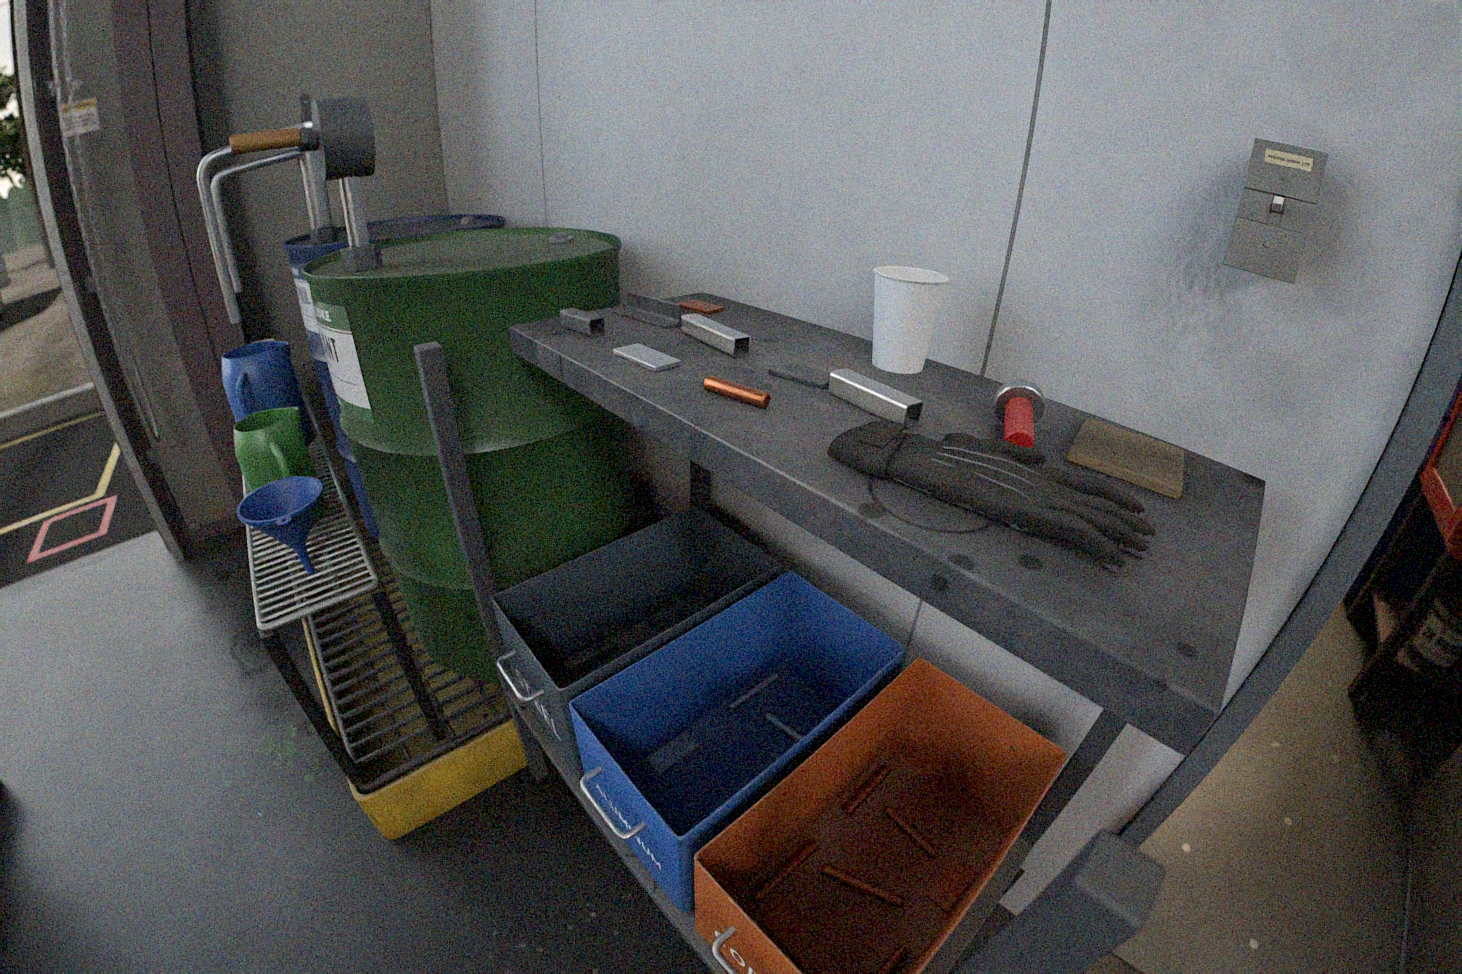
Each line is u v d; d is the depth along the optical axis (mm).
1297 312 413
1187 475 453
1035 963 199
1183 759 614
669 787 853
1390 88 286
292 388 1163
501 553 1004
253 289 1650
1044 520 351
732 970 498
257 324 1701
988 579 328
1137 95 454
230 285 874
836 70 691
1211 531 376
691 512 1143
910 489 418
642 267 1167
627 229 1164
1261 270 395
